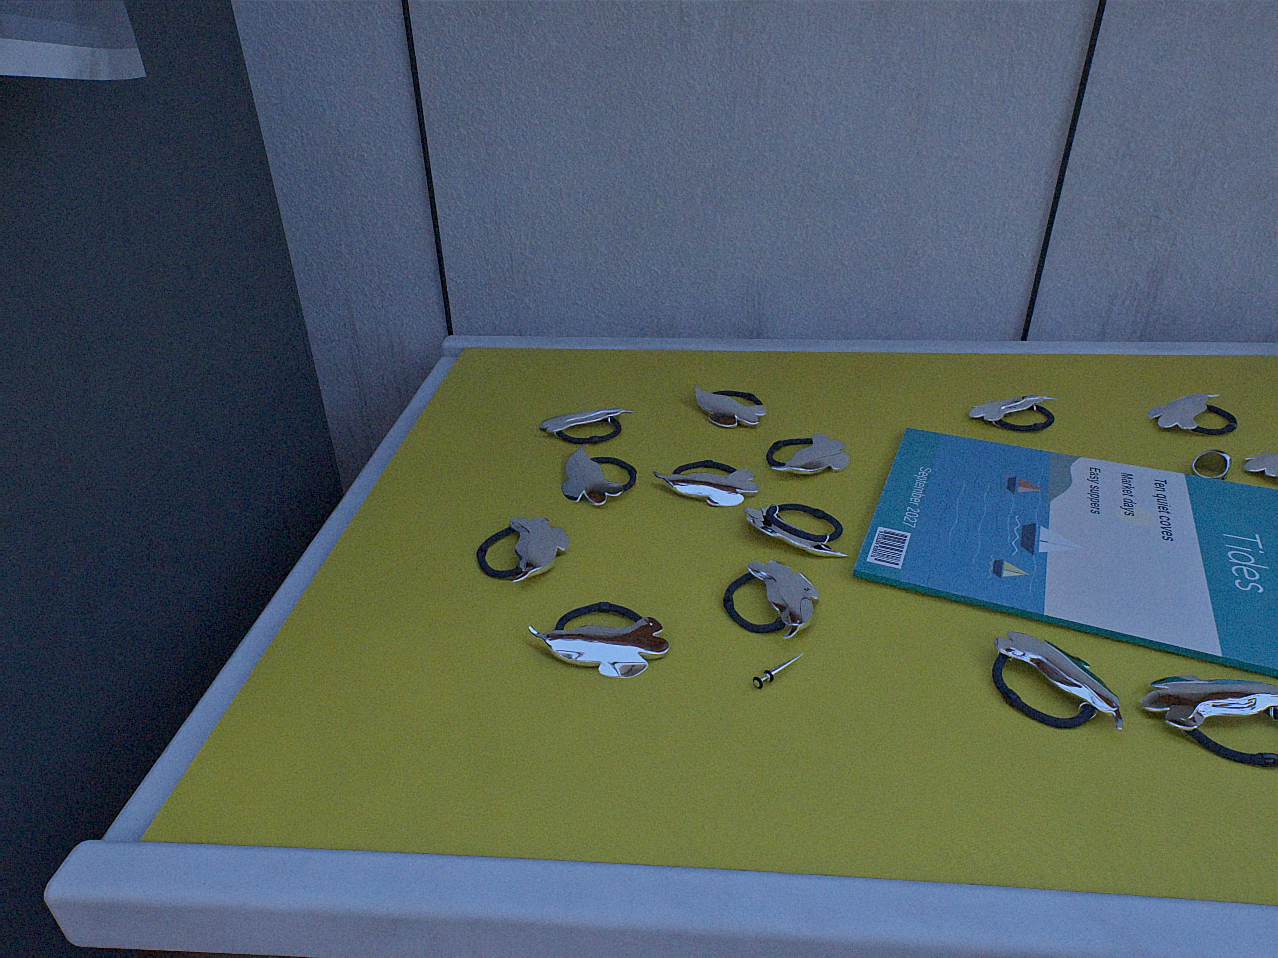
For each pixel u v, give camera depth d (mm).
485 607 510
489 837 369
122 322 524
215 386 624
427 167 841
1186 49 755
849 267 869
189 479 595
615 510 606
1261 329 873
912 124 799
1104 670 462
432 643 482
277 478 717
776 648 479
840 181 828
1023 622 498
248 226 665
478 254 890
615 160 833
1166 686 440
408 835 370
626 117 813
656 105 806
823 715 433
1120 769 401
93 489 502
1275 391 748
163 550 568
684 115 808
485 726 427
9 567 443
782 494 624
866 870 353
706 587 529
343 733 423
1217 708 424
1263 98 770
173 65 570
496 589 526
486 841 367
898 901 337
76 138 484
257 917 345
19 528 449
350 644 479
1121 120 786
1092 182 813
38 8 371
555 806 383
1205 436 689
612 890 342
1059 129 793
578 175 843
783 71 784
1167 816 377
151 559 556
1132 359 804
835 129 805
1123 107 780
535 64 796
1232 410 722
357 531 575
